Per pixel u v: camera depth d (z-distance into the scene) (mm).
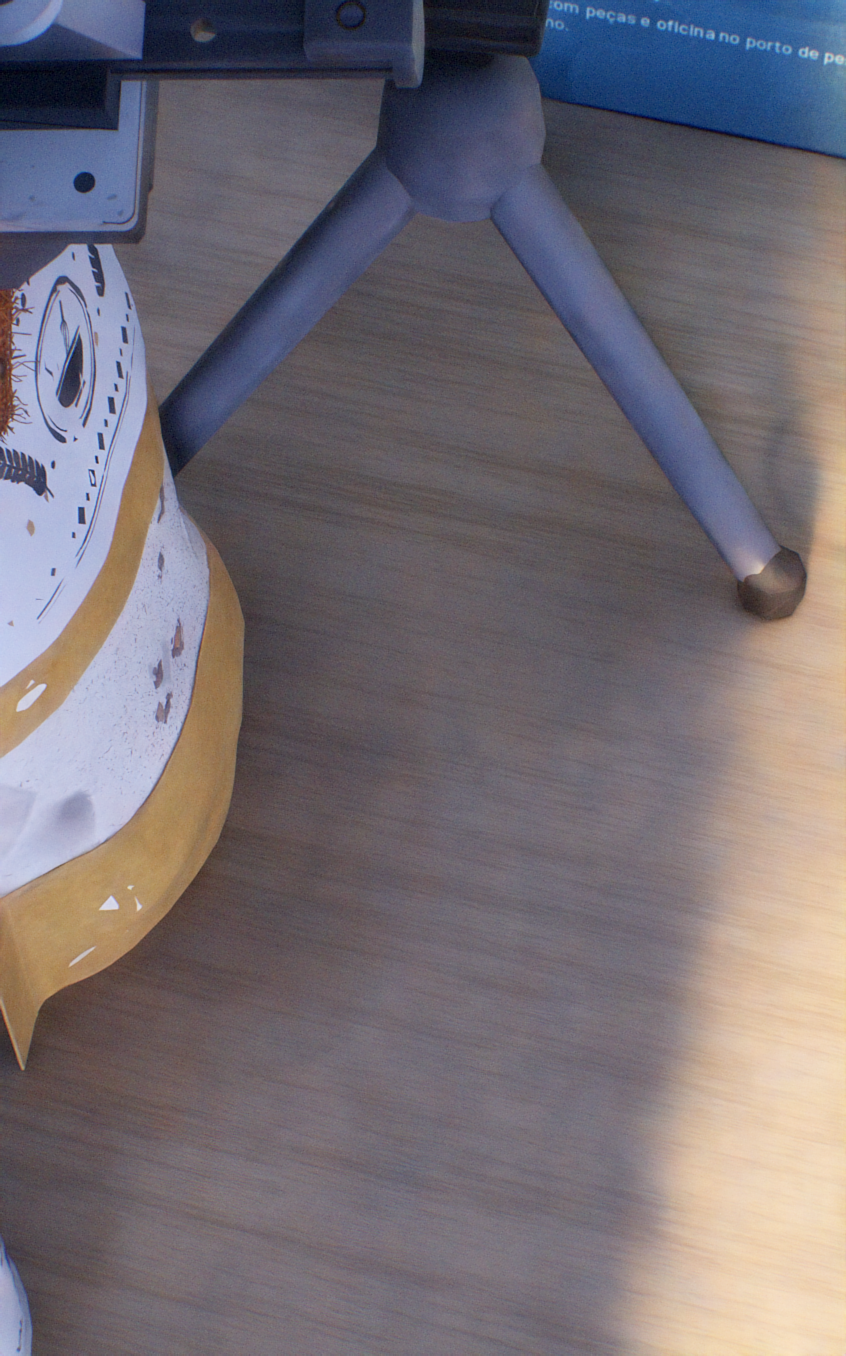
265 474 715
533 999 630
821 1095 615
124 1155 610
